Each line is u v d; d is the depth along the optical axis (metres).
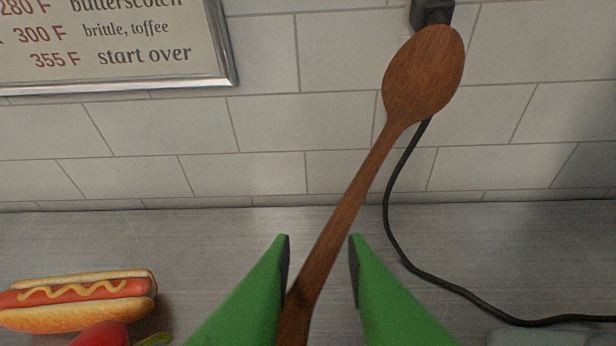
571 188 0.420
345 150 0.385
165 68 0.313
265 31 0.290
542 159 0.387
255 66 0.314
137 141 0.383
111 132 0.374
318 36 0.292
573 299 0.335
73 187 0.442
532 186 0.419
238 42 0.298
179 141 0.381
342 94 0.333
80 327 0.321
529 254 0.373
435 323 0.075
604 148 0.373
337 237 0.127
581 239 0.382
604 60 0.301
